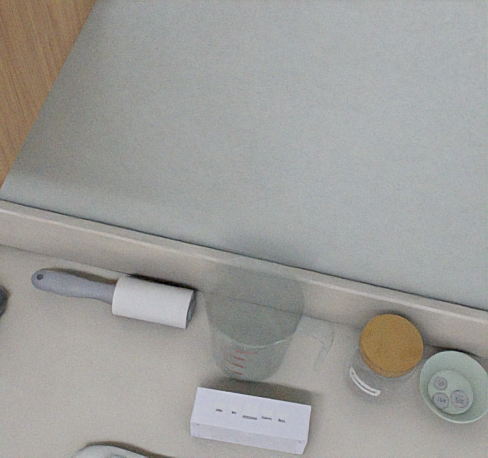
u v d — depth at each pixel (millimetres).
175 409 912
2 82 437
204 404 856
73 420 900
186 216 882
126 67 683
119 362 942
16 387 919
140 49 658
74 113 762
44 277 963
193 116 720
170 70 672
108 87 713
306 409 858
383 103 642
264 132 714
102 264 1002
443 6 543
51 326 965
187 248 923
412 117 648
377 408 924
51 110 767
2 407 904
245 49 627
